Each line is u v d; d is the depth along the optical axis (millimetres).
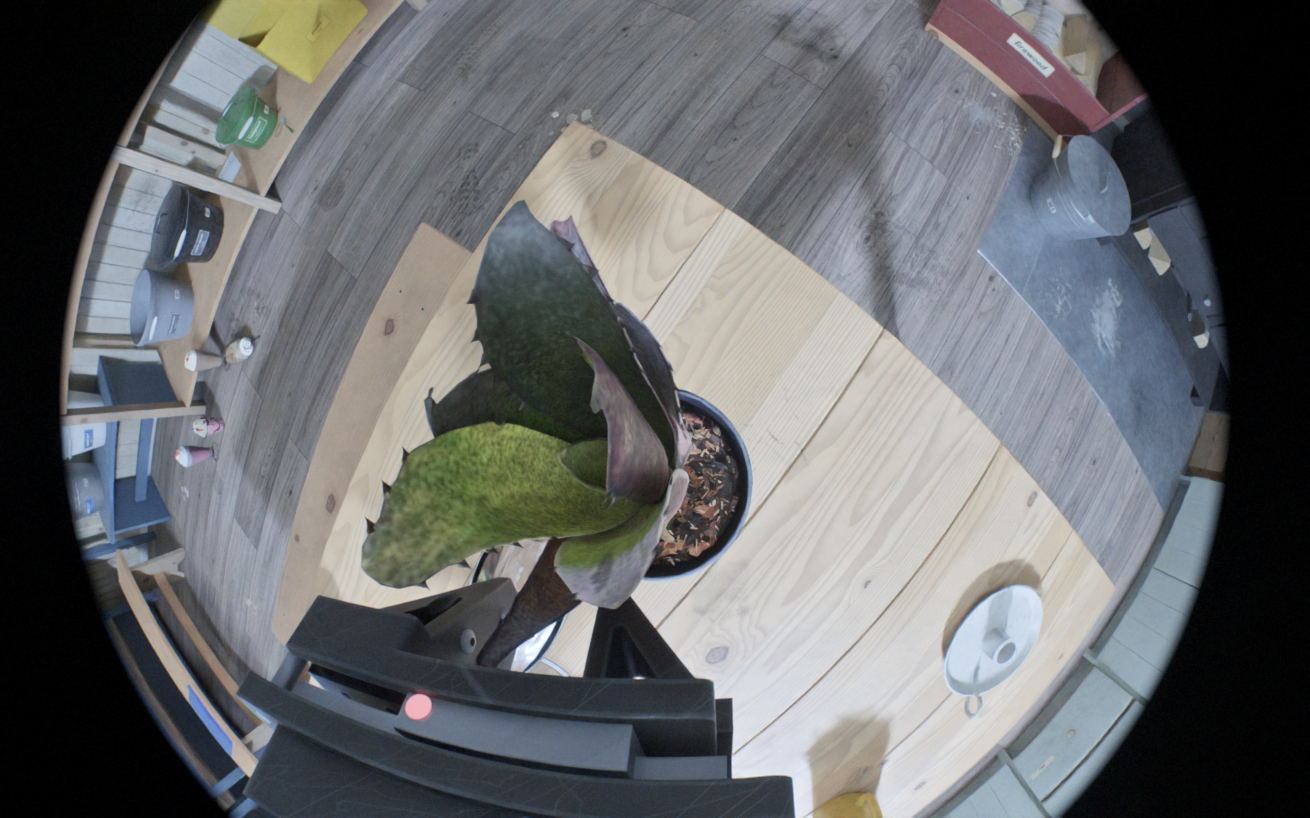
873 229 1010
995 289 968
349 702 62
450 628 85
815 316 334
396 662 64
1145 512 884
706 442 195
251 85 1073
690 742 58
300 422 1249
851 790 341
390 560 52
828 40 988
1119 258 874
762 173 1040
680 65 1049
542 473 113
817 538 340
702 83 1045
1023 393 967
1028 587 299
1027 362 961
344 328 1207
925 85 956
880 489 332
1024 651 304
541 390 101
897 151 987
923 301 1001
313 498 748
